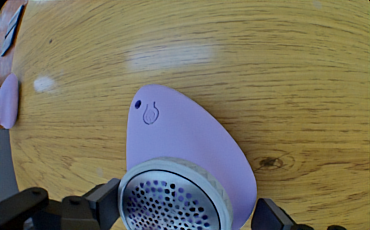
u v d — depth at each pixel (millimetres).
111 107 168
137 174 90
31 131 241
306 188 113
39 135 228
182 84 143
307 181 113
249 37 124
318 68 107
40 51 226
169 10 144
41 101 222
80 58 184
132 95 159
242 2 123
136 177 88
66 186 206
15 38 2024
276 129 121
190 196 97
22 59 263
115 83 165
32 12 261
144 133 102
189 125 102
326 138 107
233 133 131
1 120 228
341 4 92
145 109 107
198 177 78
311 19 105
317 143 110
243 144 129
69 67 192
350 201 97
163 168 83
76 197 65
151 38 151
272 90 120
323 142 108
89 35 179
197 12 136
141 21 154
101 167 177
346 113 101
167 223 80
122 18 162
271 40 118
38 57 229
